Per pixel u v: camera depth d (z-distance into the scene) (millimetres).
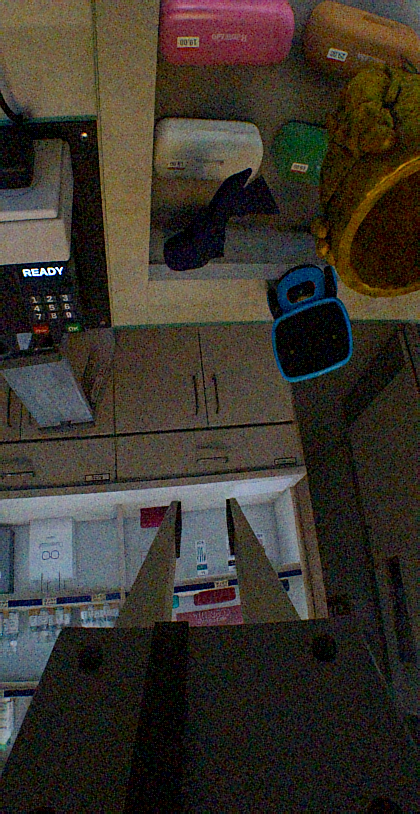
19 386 1149
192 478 1618
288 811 58
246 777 65
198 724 75
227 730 74
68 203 388
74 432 1636
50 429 1366
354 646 90
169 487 1598
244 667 88
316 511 5417
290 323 577
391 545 2894
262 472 1659
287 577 1699
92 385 1414
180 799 57
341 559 4746
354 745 68
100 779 65
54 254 386
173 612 1837
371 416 3119
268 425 1765
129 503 1734
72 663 91
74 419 1370
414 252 405
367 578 4154
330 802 59
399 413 2734
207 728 75
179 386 1754
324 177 369
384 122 287
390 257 413
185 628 100
